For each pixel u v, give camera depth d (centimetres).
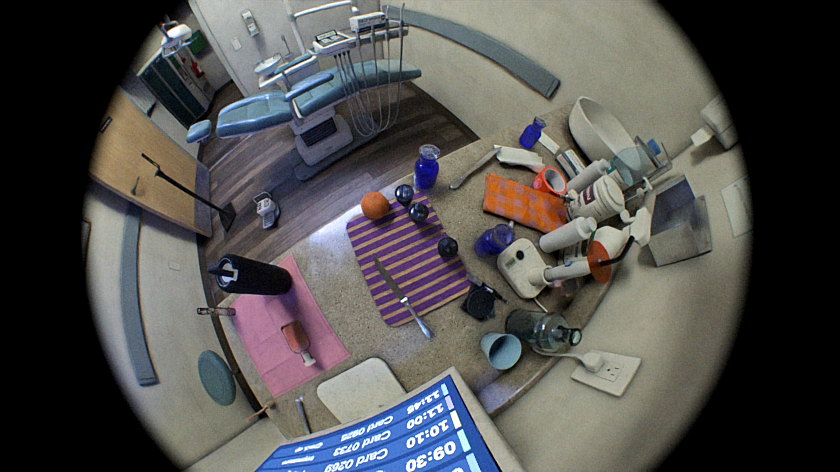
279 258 40.9
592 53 41.0
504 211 44.8
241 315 35.5
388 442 14.5
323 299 38.9
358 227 43.7
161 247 68.4
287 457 13.5
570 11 31.8
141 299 35.4
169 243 79.0
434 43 116.8
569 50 49.6
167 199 74.9
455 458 9.0
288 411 29.0
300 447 16.6
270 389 30.3
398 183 47.9
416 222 40.5
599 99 54.8
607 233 28.6
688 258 13.1
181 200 93.7
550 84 72.0
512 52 75.3
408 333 37.7
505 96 106.4
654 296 17.8
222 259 22.3
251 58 93.8
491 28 72.9
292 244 132.8
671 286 14.8
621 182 34.1
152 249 57.8
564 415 15.7
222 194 144.0
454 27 88.7
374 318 38.3
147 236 54.4
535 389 25.6
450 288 40.5
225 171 153.1
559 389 21.4
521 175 50.8
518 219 44.5
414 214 39.6
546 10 40.3
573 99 68.0
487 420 12.2
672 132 27.9
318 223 138.7
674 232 15.6
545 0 35.6
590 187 37.6
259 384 30.3
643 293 21.1
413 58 150.7
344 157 157.6
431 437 13.1
